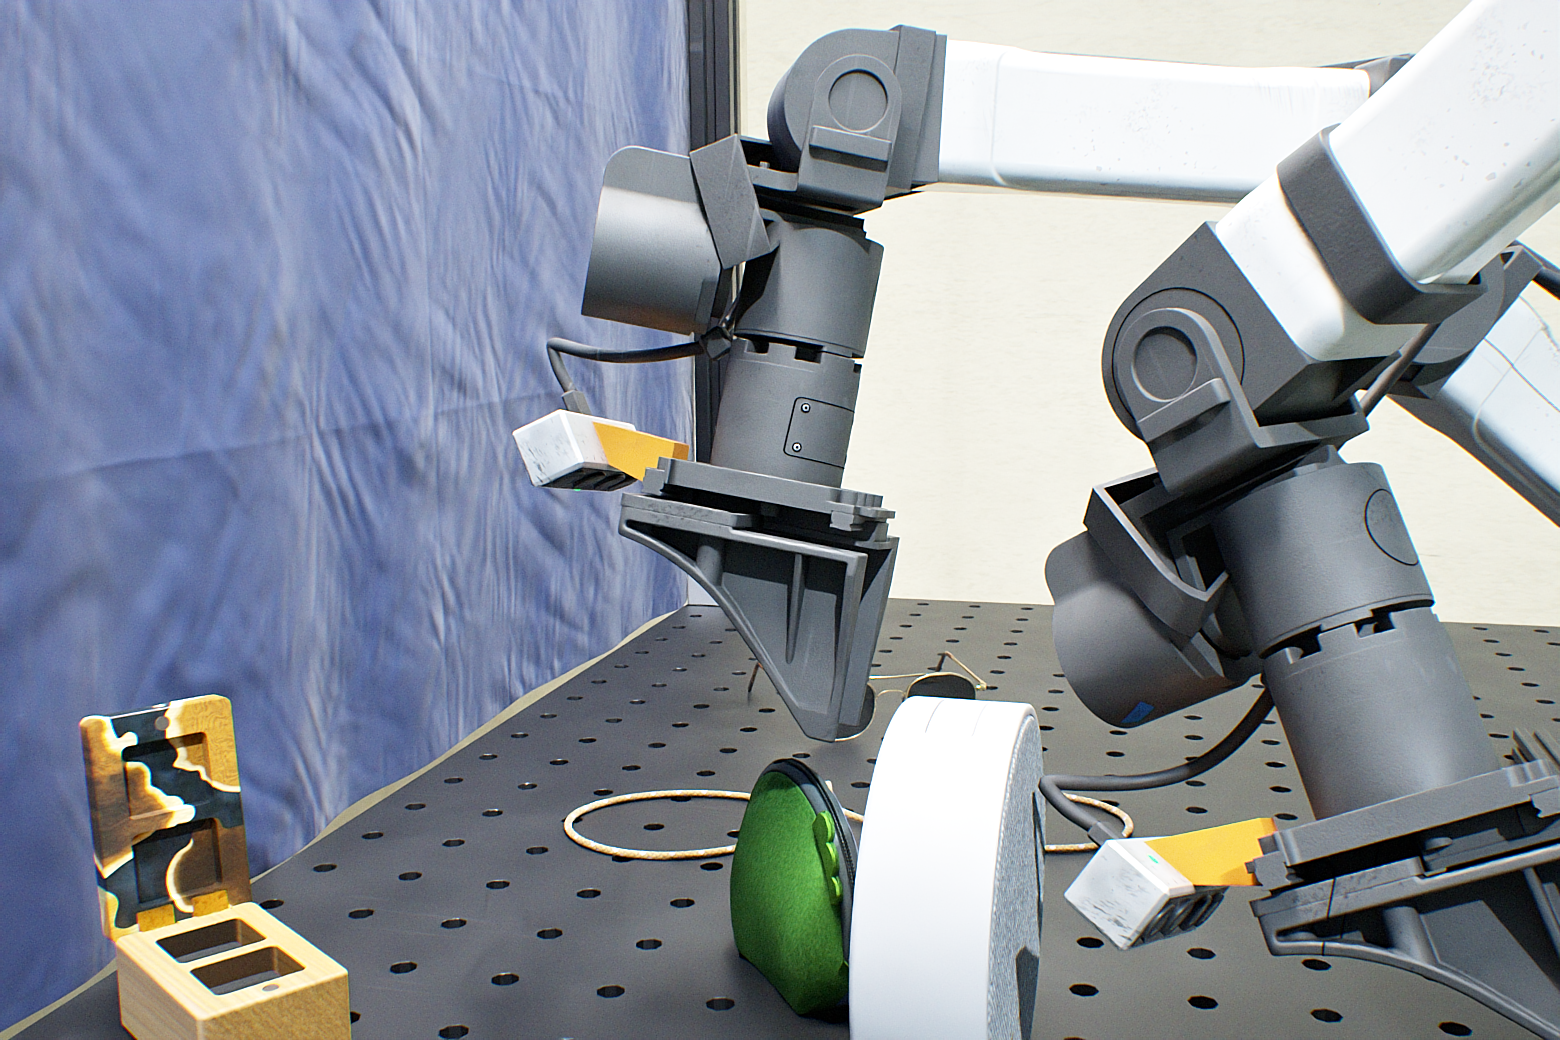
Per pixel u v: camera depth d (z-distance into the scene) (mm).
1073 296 2340
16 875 635
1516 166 418
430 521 980
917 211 2380
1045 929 724
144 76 703
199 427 746
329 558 873
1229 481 533
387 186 911
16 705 631
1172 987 662
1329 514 472
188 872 660
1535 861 422
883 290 2413
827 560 609
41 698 644
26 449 630
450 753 1479
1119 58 687
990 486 2418
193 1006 570
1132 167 627
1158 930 476
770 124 649
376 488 916
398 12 919
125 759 642
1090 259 2325
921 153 607
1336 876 482
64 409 658
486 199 1060
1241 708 1101
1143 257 2305
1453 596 2268
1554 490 674
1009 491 2412
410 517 952
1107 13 2263
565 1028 631
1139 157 626
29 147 631
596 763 986
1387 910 444
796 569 599
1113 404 508
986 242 2360
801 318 616
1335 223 447
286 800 821
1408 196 438
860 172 598
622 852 820
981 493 2424
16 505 626
